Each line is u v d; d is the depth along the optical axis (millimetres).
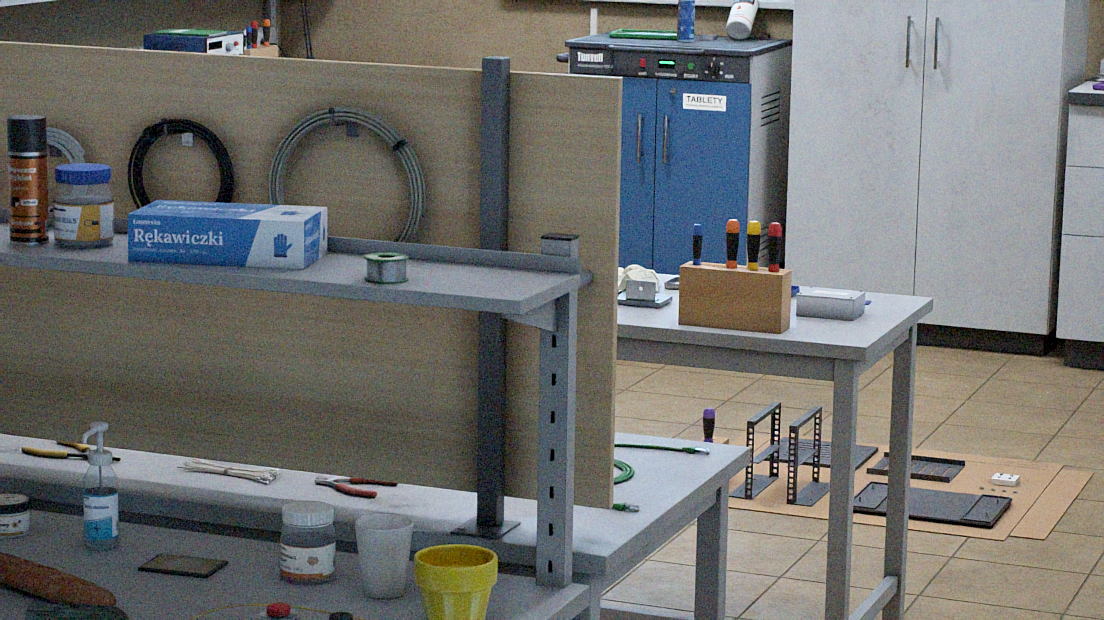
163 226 3225
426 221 3482
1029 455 7068
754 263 4936
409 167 3443
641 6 9084
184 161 3608
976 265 8335
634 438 4009
